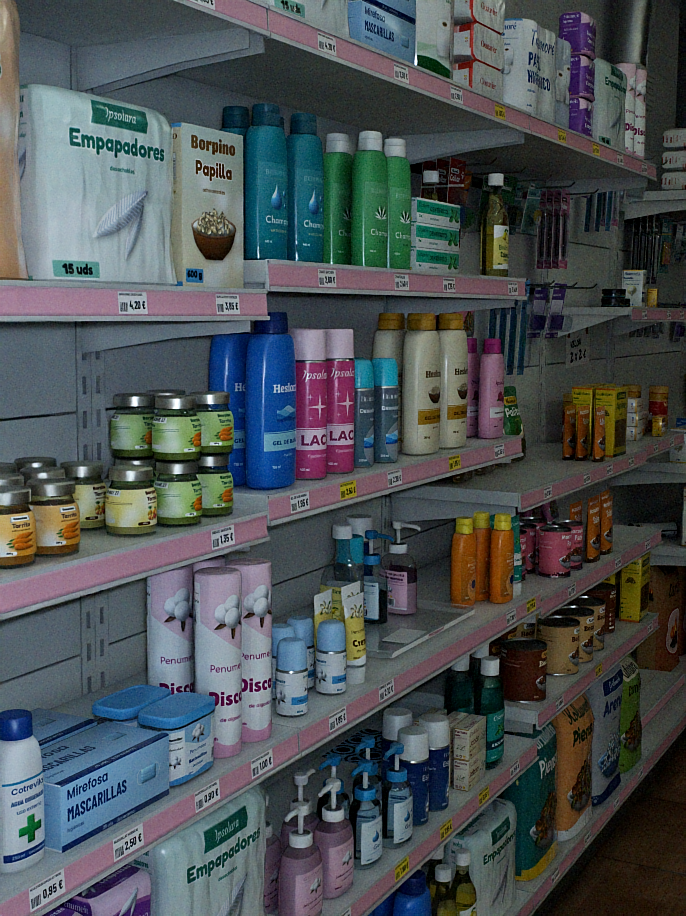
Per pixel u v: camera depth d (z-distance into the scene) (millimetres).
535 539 2868
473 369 2528
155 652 1634
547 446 3519
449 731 2351
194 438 1575
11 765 1263
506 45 2567
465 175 2910
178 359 2034
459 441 2329
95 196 1383
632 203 4141
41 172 1328
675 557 4189
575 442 3215
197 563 1676
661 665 4295
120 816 1409
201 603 1590
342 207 2008
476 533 2484
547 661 2898
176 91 1985
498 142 2532
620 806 3255
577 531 2891
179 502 1573
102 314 1383
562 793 2927
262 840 1710
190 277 1562
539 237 3400
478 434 2524
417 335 2186
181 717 1503
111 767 1389
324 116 2381
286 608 2390
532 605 2561
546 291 3478
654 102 4712
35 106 1320
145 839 1430
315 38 1755
